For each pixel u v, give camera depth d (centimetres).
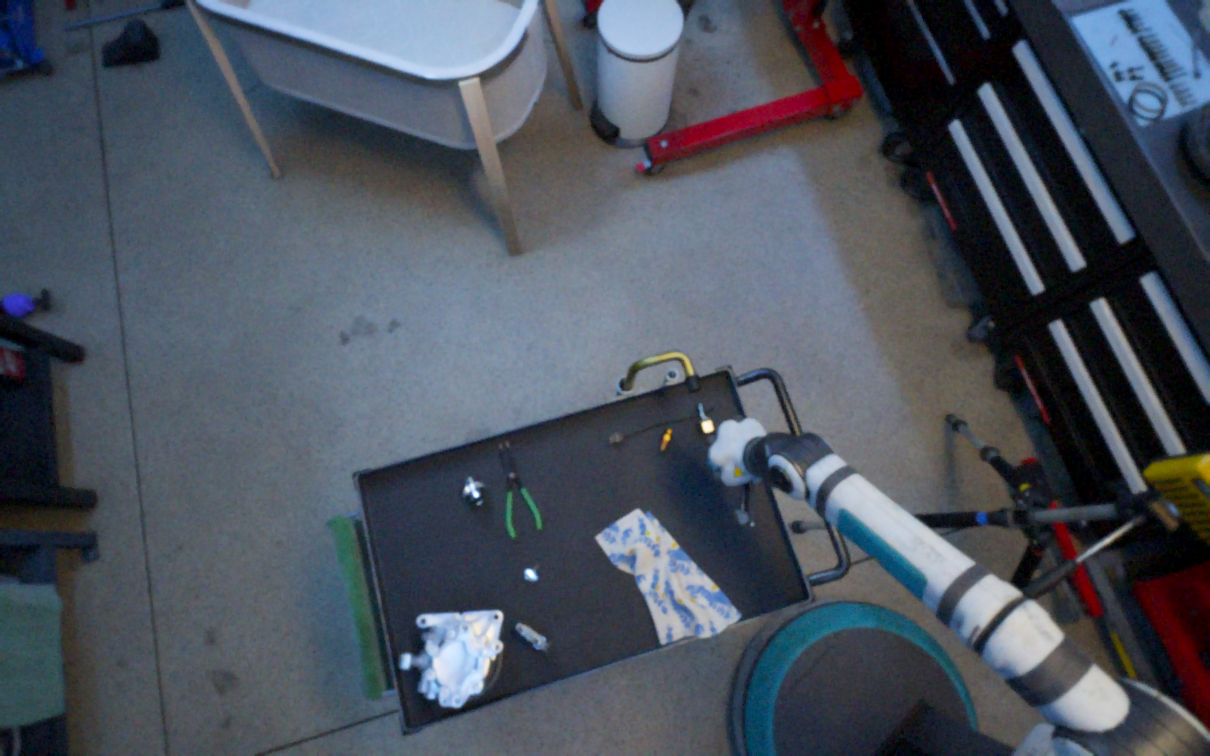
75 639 189.0
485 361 213.6
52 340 198.8
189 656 188.3
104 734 182.5
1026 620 61.8
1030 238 179.8
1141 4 147.8
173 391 209.2
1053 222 167.9
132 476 201.7
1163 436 153.9
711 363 214.6
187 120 236.2
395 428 207.1
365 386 210.6
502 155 234.4
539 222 227.5
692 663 189.9
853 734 162.0
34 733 164.6
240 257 222.1
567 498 120.3
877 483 204.9
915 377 214.5
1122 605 196.2
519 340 215.7
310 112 237.9
